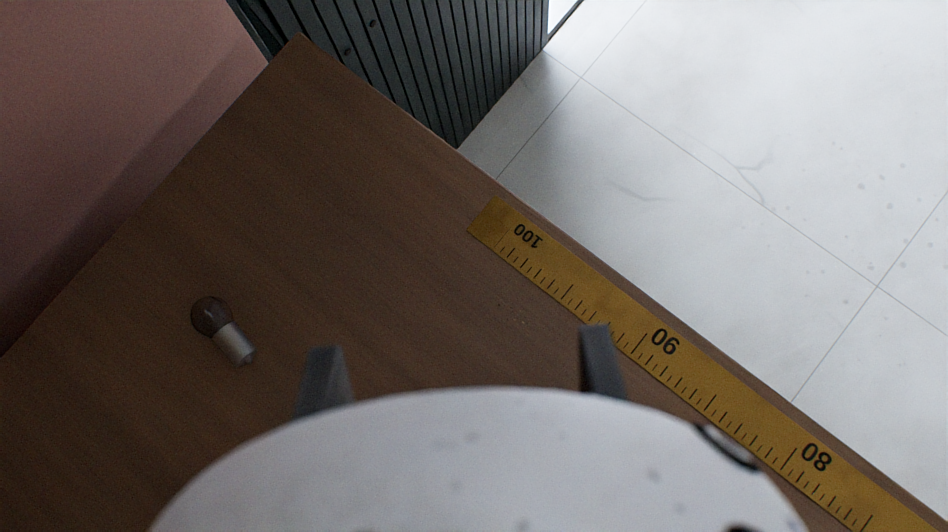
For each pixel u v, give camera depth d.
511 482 0.066
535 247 0.462
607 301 0.452
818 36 1.393
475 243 0.466
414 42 0.962
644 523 0.064
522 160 1.382
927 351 1.263
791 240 1.318
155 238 0.481
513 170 1.379
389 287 0.464
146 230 0.483
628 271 1.326
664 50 1.408
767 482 0.080
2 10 0.442
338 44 0.820
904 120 1.349
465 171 0.477
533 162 1.380
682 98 1.386
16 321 0.630
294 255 0.473
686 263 1.322
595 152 1.376
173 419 0.456
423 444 0.071
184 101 0.624
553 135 1.388
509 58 1.288
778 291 1.301
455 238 0.468
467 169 0.477
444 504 0.064
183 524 0.074
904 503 0.419
